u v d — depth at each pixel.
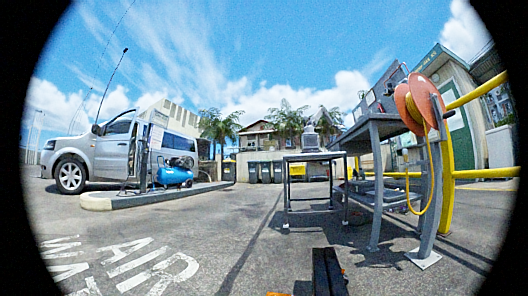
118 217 0.708
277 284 0.417
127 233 0.544
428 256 0.223
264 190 3.578
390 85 0.740
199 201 2.054
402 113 0.441
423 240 0.284
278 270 0.523
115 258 0.257
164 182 2.047
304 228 1.052
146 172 1.576
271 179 5.651
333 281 0.216
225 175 5.262
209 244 0.754
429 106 0.303
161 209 1.321
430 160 0.299
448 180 0.334
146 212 1.087
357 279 0.346
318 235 0.885
